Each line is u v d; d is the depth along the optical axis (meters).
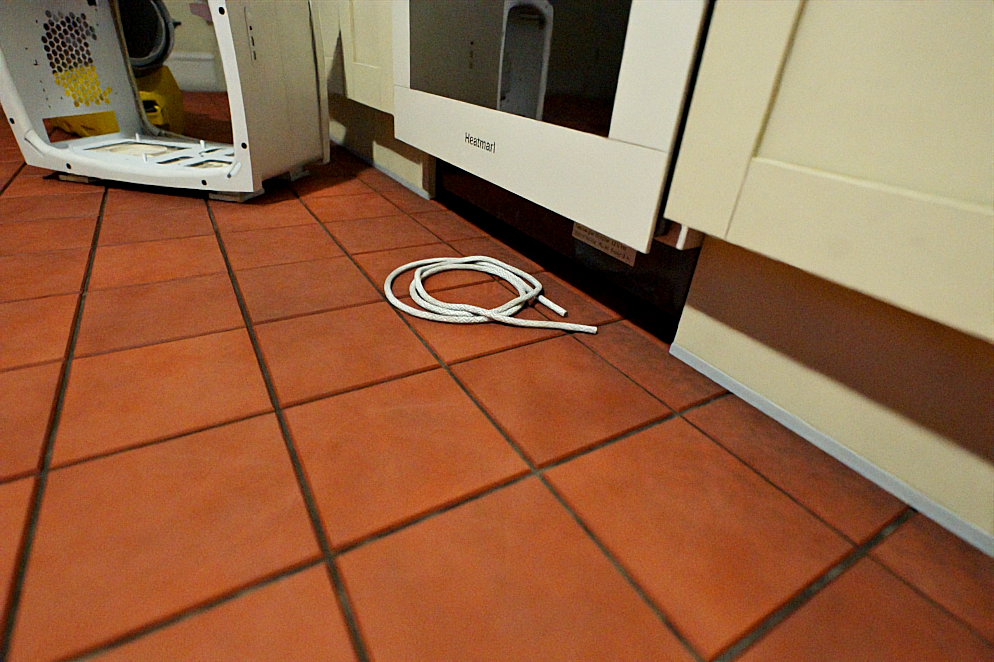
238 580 0.280
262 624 0.260
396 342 0.508
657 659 0.256
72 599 0.266
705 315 0.478
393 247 0.739
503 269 0.671
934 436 0.339
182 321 0.521
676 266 0.515
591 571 0.297
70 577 0.276
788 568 0.307
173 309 0.541
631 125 0.422
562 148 0.503
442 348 0.504
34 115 0.907
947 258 0.264
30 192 0.867
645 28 0.391
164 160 0.931
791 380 0.418
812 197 0.315
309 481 0.345
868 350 0.363
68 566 0.281
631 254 0.564
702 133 0.371
